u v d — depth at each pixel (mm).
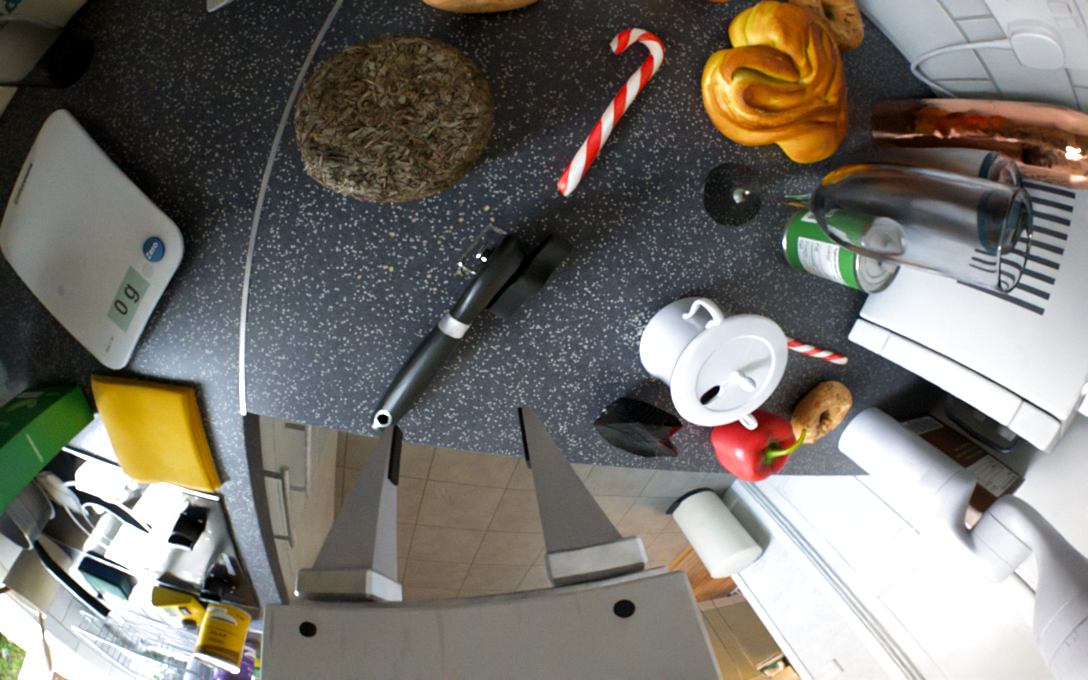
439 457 1448
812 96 201
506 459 1524
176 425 243
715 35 204
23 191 101
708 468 428
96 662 298
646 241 280
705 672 76
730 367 260
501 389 314
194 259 204
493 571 1911
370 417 285
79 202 134
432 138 169
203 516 300
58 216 129
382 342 272
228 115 165
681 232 282
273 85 165
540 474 145
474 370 300
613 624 91
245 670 405
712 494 1894
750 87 195
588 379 328
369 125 157
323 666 78
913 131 219
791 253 299
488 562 1857
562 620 93
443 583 1888
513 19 179
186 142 163
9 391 169
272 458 480
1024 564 291
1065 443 293
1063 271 144
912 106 210
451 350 257
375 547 121
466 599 109
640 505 1877
